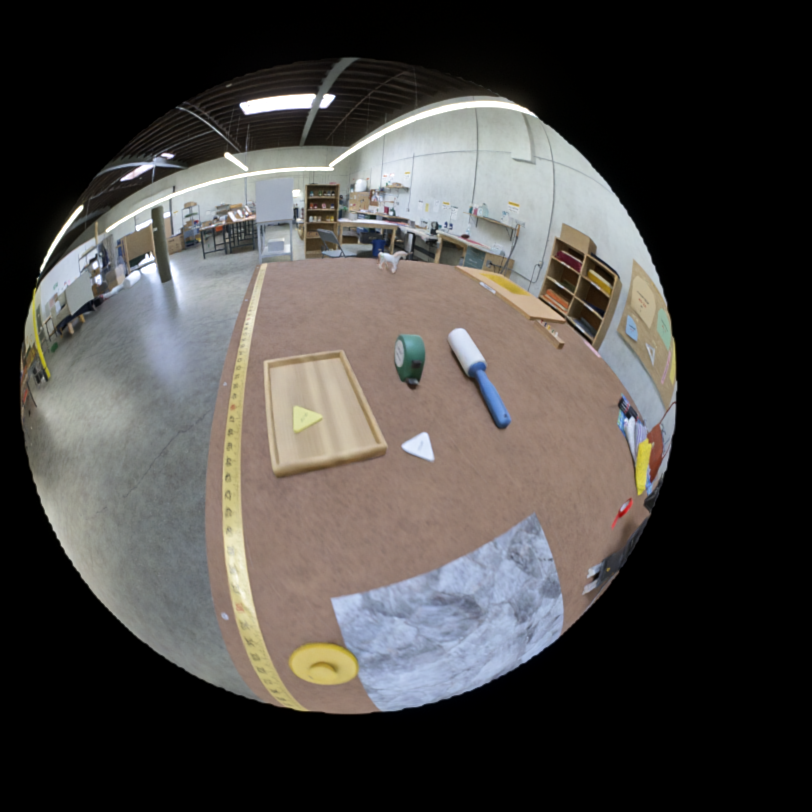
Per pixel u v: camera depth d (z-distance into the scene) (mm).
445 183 3235
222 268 3977
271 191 2907
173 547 781
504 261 2489
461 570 199
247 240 6465
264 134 5008
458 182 2899
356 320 589
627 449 286
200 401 1524
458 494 279
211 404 1514
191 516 942
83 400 1336
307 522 249
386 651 126
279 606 168
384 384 427
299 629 148
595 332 1458
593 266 1224
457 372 465
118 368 1728
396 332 559
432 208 3949
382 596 183
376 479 296
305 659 107
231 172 7147
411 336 415
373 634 146
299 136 6116
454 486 288
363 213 6424
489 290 928
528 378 472
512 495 270
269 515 250
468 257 2738
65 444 907
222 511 244
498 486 283
